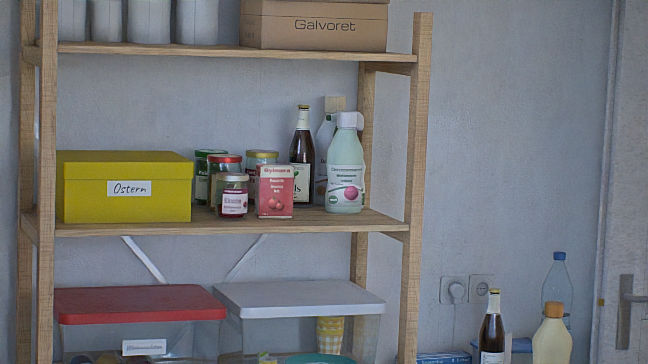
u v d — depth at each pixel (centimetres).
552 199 391.2
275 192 332.5
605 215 383.3
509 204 387.1
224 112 357.5
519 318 392.7
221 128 357.8
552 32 384.5
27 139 336.3
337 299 342.1
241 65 357.3
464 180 381.7
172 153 338.2
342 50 332.5
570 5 385.1
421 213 333.3
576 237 395.2
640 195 383.0
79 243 349.9
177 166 320.9
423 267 381.1
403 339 337.3
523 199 388.3
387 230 331.7
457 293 381.5
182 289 346.7
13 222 343.9
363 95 362.5
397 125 373.3
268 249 366.1
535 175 388.5
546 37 384.1
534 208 389.7
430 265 381.7
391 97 371.7
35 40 334.6
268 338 359.8
